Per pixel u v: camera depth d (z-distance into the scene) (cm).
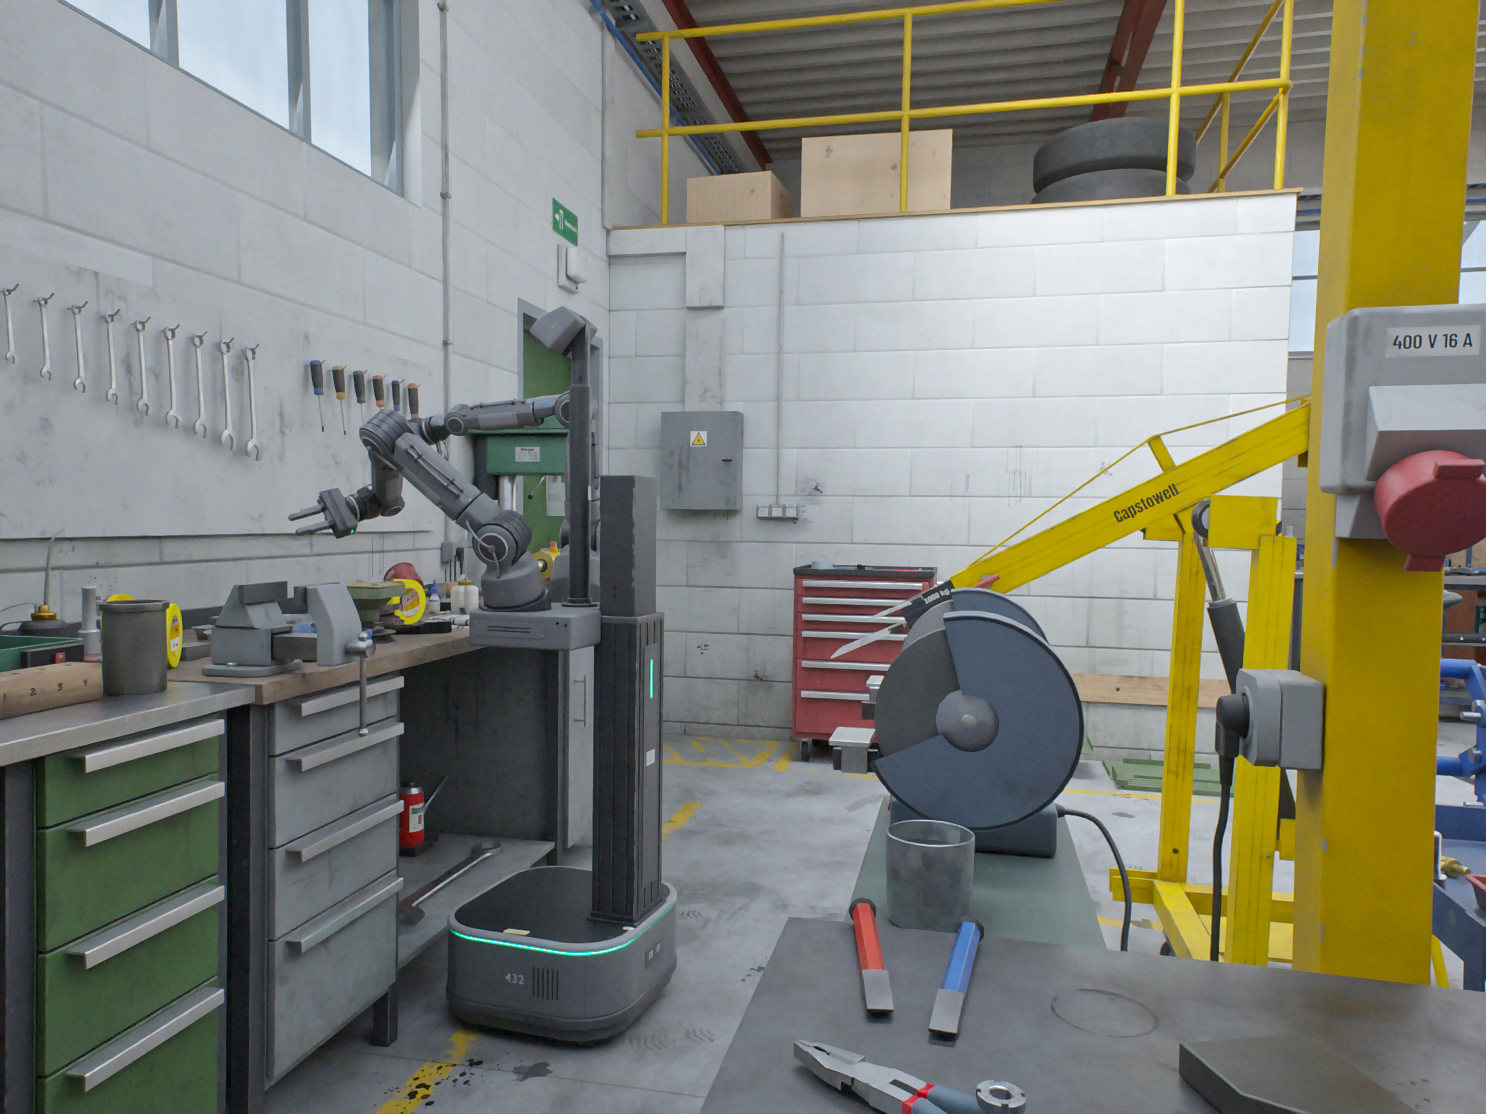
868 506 551.2
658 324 571.7
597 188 556.2
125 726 158.2
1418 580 86.0
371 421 230.6
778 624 564.5
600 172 560.1
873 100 842.2
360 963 224.4
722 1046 241.3
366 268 349.1
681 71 641.3
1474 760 176.7
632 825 245.1
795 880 350.4
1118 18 702.6
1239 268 507.7
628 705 244.8
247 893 192.7
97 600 246.3
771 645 565.9
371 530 351.0
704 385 561.3
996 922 101.6
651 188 646.9
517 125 460.6
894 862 99.6
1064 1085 67.3
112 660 174.7
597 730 247.2
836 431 553.1
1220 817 93.7
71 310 233.3
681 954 290.7
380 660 224.4
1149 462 520.2
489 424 268.0
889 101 840.1
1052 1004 78.3
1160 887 293.7
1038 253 527.2
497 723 341.9
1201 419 514.2
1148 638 523.9
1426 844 86.7
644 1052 238.3
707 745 553.5
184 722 172.8
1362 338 80.6
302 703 197.3
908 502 546.6
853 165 571.8
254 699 185.7
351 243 341.1
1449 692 651.5
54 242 233.8
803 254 552.8
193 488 271.9
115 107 249.5
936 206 564.7
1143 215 515.9
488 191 433.8
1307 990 81.8
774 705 567.0
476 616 239.3
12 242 224.1
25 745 142.2
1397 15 84.6
